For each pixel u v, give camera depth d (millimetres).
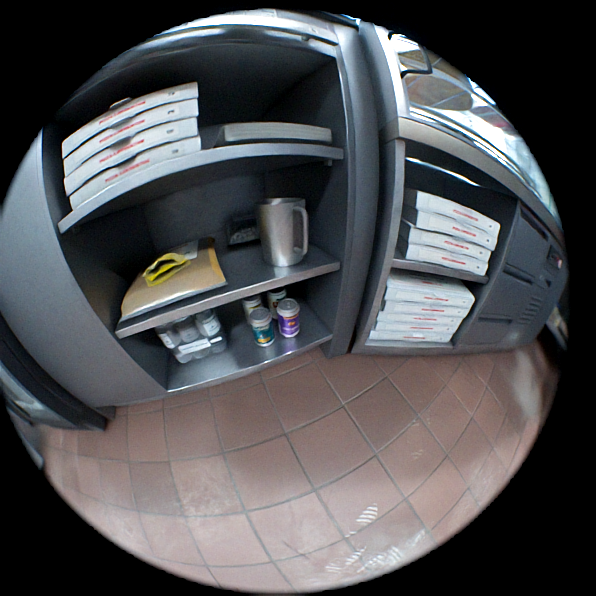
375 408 457
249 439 427
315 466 346
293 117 303
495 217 185
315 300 596
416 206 259
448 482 150
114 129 97
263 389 567
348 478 297
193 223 655
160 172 170
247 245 531
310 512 228
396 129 152
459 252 270
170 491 250
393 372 545
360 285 444
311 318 611
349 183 276
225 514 222
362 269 413
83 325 209
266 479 324
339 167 276
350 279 426
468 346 387
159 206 549
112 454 284
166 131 150
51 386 178
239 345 544
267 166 392
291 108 287
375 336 497
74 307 184
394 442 348
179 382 439
